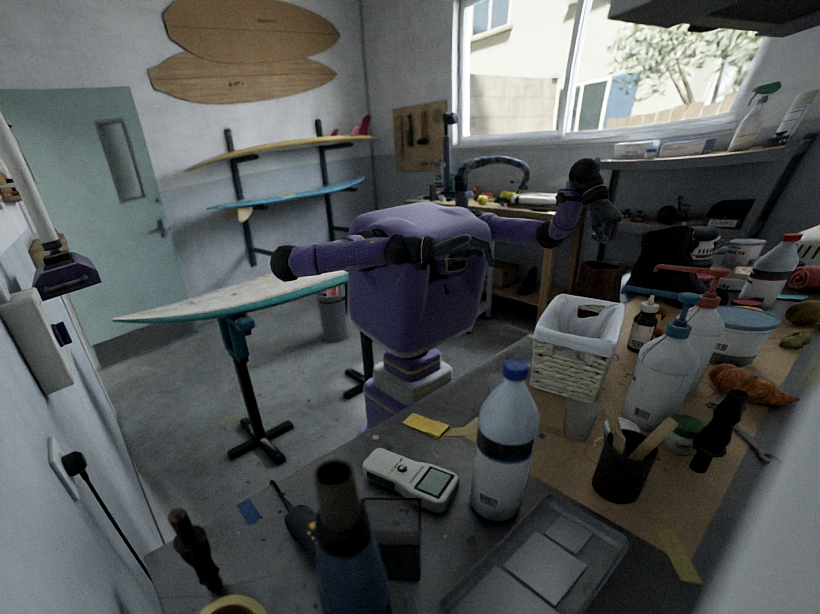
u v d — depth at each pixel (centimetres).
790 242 93.3
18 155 74.4
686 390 61.1
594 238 93.5
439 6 295.0
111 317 322.7
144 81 280.8
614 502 55.2
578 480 60.1
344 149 406.6
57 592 35.6
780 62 182.5
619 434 48.9
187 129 312.4
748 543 8.0
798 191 190.9
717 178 209.8
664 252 108.8
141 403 276.0
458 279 135.8
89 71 260.1
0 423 41.3
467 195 269.7
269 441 218.1
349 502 34.3
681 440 60.0
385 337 138.8
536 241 122.9
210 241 363.6
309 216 414.7
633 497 54.0
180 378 300.8
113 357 336.0
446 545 54.1
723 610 6.8
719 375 72.6
